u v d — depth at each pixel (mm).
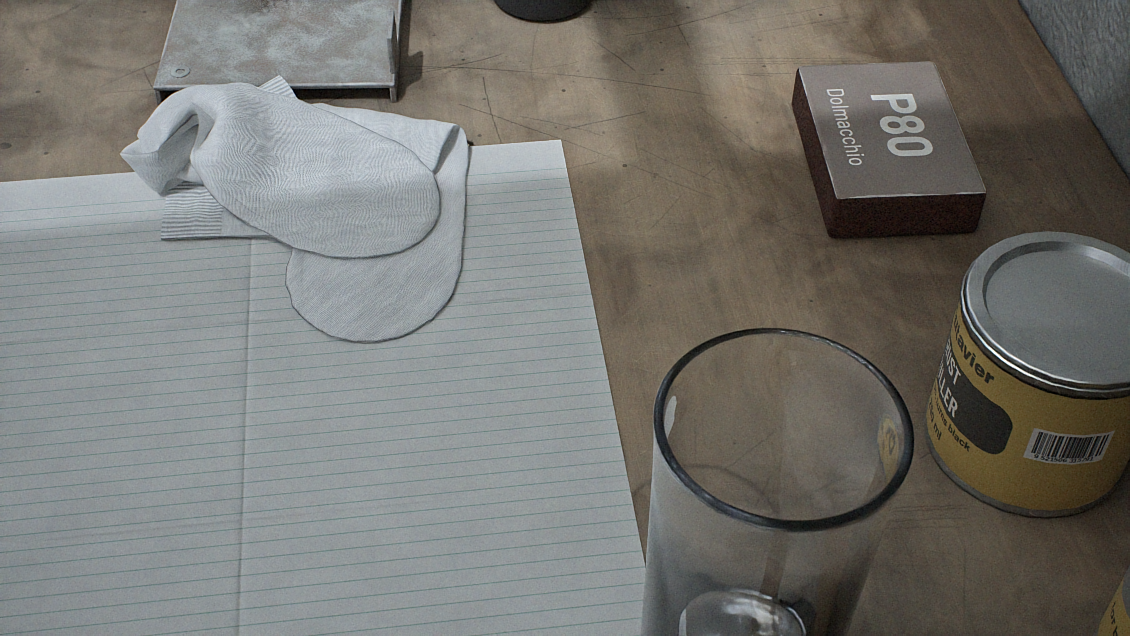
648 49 755
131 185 676
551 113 717
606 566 531
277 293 627
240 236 649
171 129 647
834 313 623
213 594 522
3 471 559
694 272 640
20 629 511
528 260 643
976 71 744
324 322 613
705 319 620
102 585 524
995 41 762
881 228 651
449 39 759
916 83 694
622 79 737
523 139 703
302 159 671
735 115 717
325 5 759
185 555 533
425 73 739
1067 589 527
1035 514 547
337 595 522
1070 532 545
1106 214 669
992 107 724
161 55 748
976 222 653
